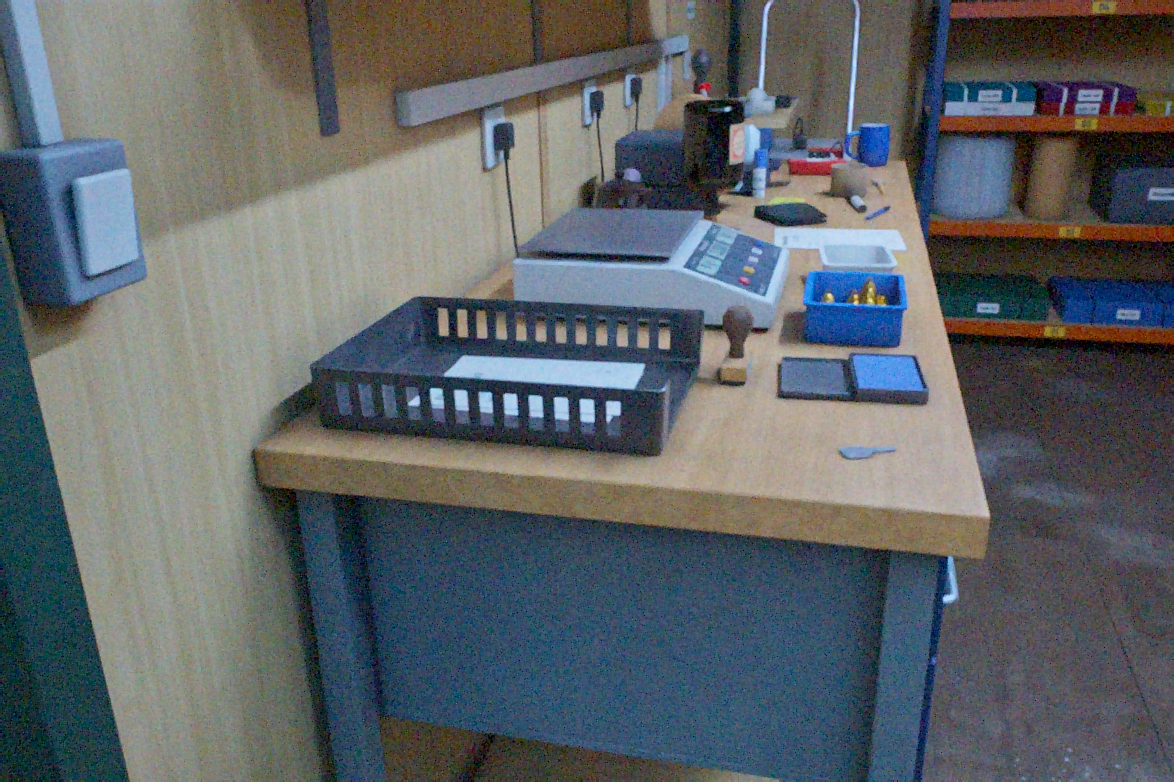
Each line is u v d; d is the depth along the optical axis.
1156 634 2.126
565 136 1.878
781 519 0.824
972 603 2.251
